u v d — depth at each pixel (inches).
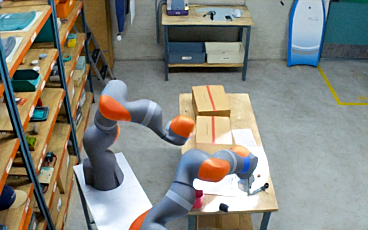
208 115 120.03
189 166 74.14
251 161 84.08
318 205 137.89
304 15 202.28
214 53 197.60
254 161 84.84
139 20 205.27
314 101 190.36
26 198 92.69
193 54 197.67
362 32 215.84
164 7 197.13
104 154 96.09
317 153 160.31
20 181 97.15
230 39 213.61
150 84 199.77
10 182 96.66
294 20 203.56
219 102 122.48
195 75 207.13
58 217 125.84
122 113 79.80
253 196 100.38
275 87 199.52
